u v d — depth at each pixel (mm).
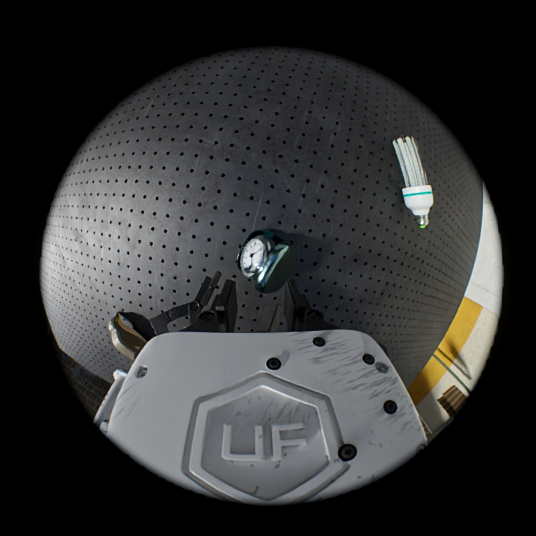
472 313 1143
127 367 314
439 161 223
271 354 53
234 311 125
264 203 236
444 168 229
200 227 236
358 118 195
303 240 259
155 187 206
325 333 62
